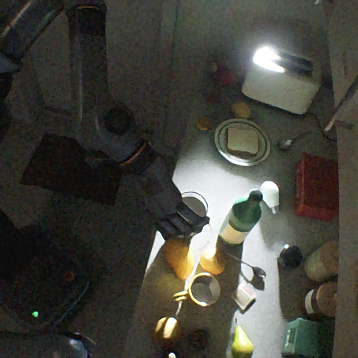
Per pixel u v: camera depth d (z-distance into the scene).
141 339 0.818
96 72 0.563
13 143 2.103
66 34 1.697
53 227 1.859
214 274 0.927
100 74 0.567
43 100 2.225
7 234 1.234
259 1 1.172
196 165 1.098
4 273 1.366
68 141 2.147
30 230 1.578
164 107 1.795
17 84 1.875
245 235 0.902
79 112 0.545
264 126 1.216
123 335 1.620
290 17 1.196
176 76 1.605
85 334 1.597
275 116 1.248
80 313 1.647
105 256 1.816
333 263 0.857
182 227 0.584
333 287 0.824
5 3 1.478
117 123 0.499
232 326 0.859
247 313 0.881
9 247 1.295
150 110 2.101
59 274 1.492
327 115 1.290
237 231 0.874
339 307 0.402
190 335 0.810
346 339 0.360
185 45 1.434
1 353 0.500
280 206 1.058
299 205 1.012
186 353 0.813
